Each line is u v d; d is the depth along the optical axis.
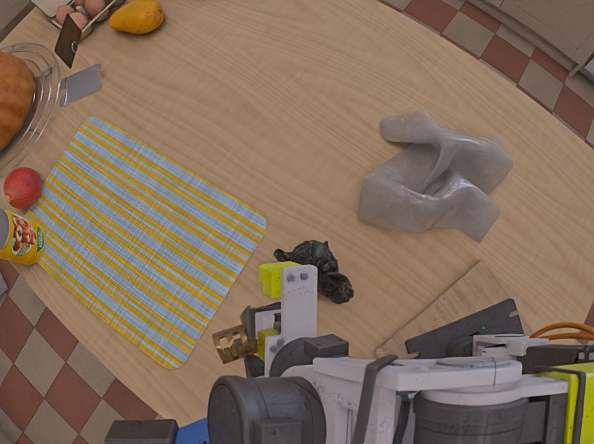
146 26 0.617
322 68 0.633
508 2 1.383
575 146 0.604
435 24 1.542
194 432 0.204
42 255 0.569
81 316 0.550
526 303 0.549
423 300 0.553
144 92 0.629
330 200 0.585
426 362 0.183
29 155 0.610
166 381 0.531
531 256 0.564
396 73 0.631
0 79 0.533
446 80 0.629
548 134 0.609
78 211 0.584
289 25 0.655
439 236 0.572
